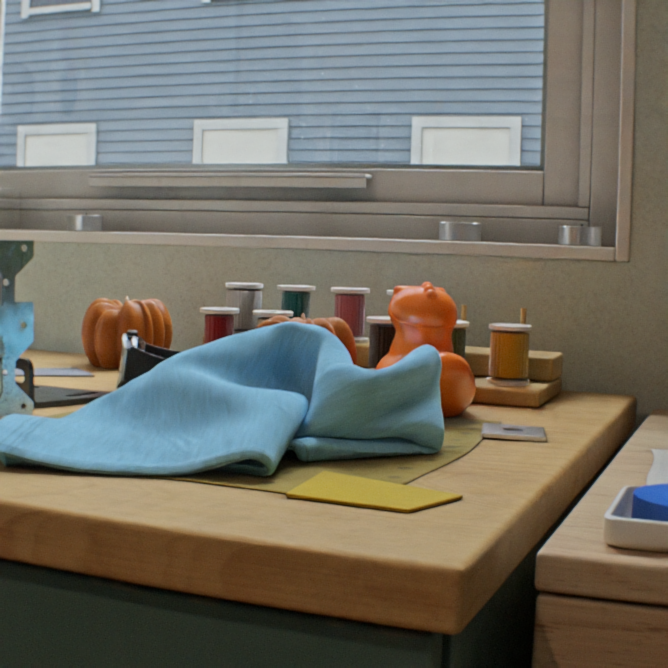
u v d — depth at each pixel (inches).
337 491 20.62
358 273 40.32
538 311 38.06
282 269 41.38
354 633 17.44
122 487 20.71
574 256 37.34
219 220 45.48
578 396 35.63
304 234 44.18
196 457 21.84
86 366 39.53
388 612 16.69
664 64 35.86
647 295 36.68
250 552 17.46
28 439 22.28
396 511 19.55
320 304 40.94
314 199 44.38
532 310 38.13
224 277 42.27
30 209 48.95
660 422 33.18
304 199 44.53
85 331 38.91
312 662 17.75
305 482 21.29
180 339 43.15
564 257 37.47
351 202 43.40
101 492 20.22
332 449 23.58
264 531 17.97
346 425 23.89
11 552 19.20
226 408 23.32
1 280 26.27
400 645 17.17
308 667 17.78
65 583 19.40
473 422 29.57
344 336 32.42
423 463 23.83
